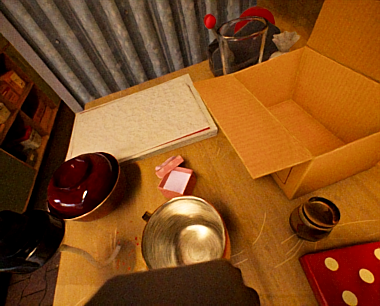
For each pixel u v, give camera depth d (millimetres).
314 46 295
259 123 223
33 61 562
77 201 253
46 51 550
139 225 299
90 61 606
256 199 285
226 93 269
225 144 361
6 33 500
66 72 605
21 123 1768
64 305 253
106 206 277
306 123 346
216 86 283
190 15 580
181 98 457
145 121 432
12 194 1346
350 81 257
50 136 1994
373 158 243
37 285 1141
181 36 633
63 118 2246
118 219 313
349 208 251
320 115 331
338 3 247
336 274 195
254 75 319
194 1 565
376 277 188
